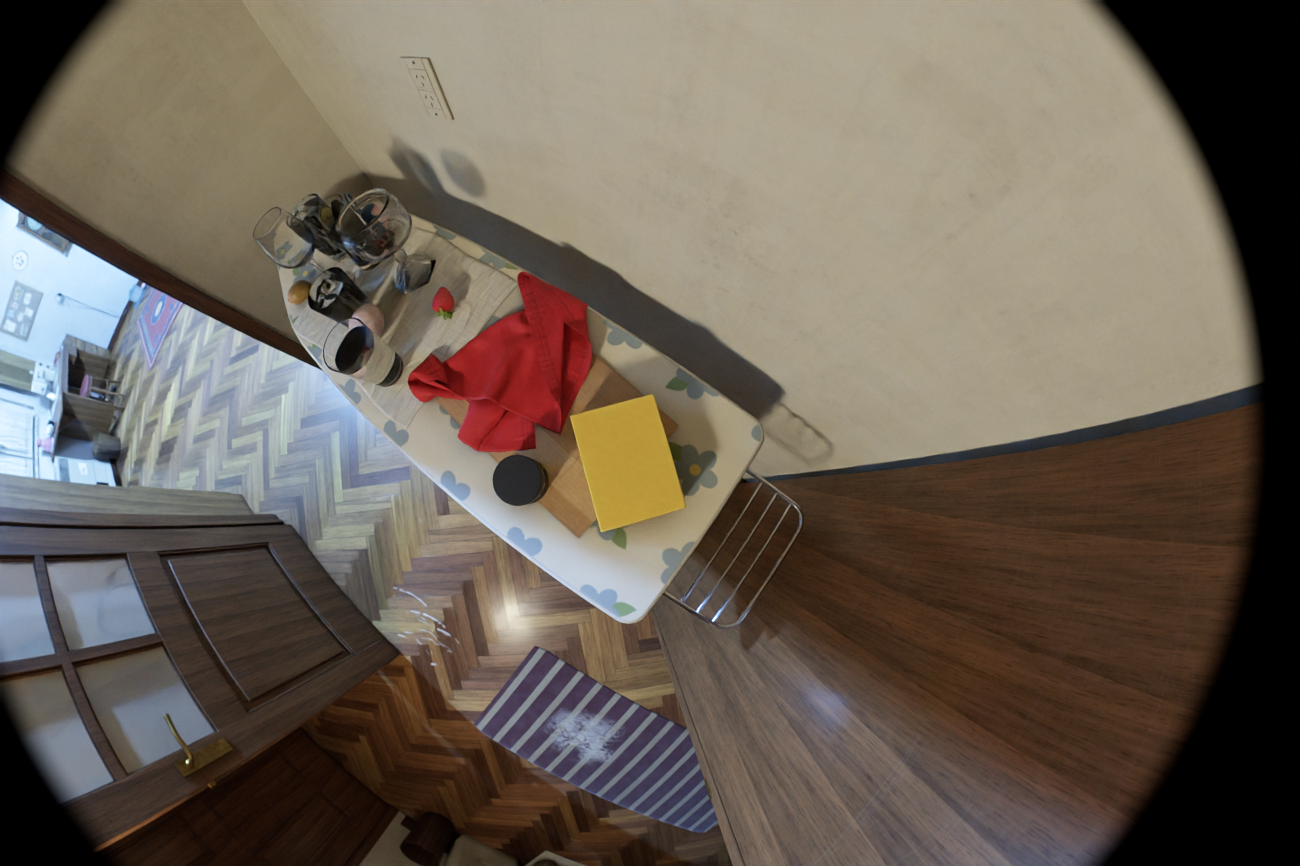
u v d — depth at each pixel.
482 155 0.476
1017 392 0.225
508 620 1.295
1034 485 0.212
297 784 0.854
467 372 0.520
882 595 0.360
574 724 1.210
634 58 0.216
